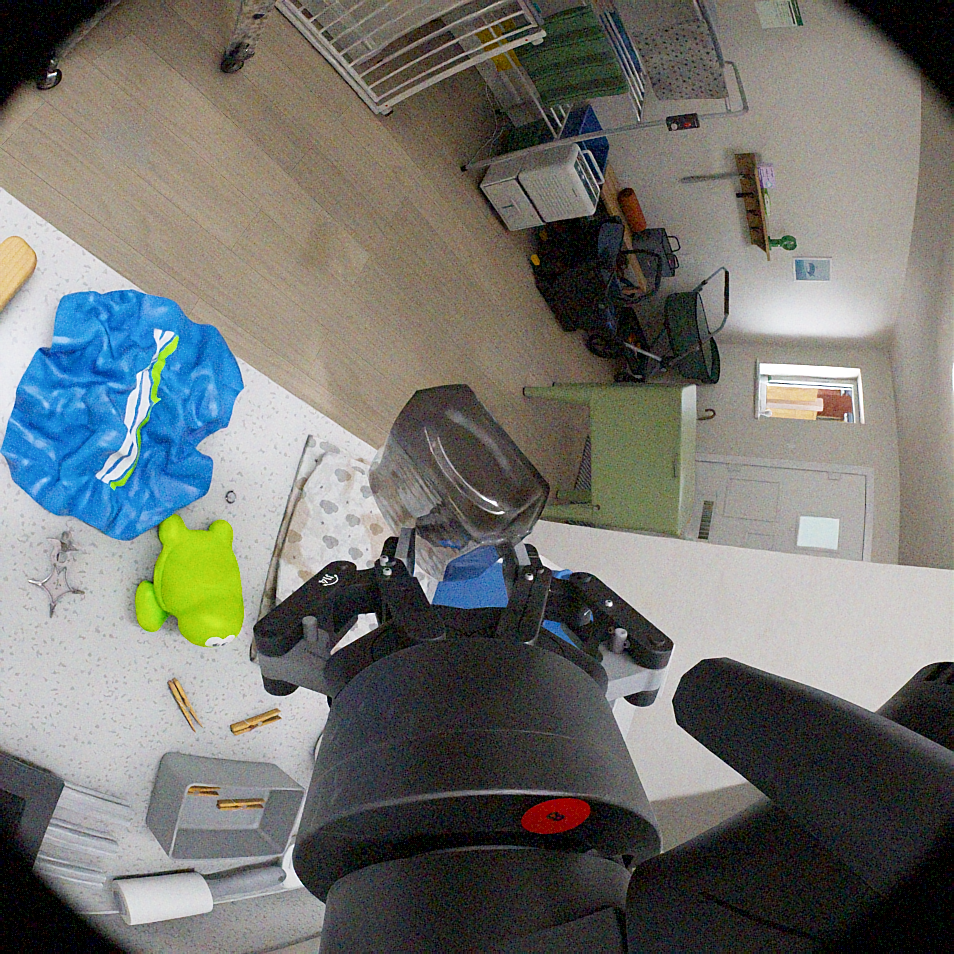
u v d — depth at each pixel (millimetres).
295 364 1451
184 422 321
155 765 330
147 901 253
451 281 2045
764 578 1053
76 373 265
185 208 1049
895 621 818
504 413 2484
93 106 725
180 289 1093
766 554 1073
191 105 962
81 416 264
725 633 1051
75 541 287
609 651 151
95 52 655
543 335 2771
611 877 56
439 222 1937
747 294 3033
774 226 2377
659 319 3693
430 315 1956
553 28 1211
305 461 475
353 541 533
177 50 852
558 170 1861
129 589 327
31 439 249
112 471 292
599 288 2511
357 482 526
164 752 340
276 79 1161
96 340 263
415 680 90
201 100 981
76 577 287
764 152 1932
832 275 2491
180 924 284
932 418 1853
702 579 1139
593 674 129
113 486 297
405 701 84
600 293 2546
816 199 2040
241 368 407
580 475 3337
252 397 421
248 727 417
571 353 3104
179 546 335
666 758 986
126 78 767
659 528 2328
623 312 3377
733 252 2729
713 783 897
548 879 52
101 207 847
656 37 1127
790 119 1662
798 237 2361
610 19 1309
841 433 2861
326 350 1547
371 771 69
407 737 74
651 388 2219
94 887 227
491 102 2152
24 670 240
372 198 1613
